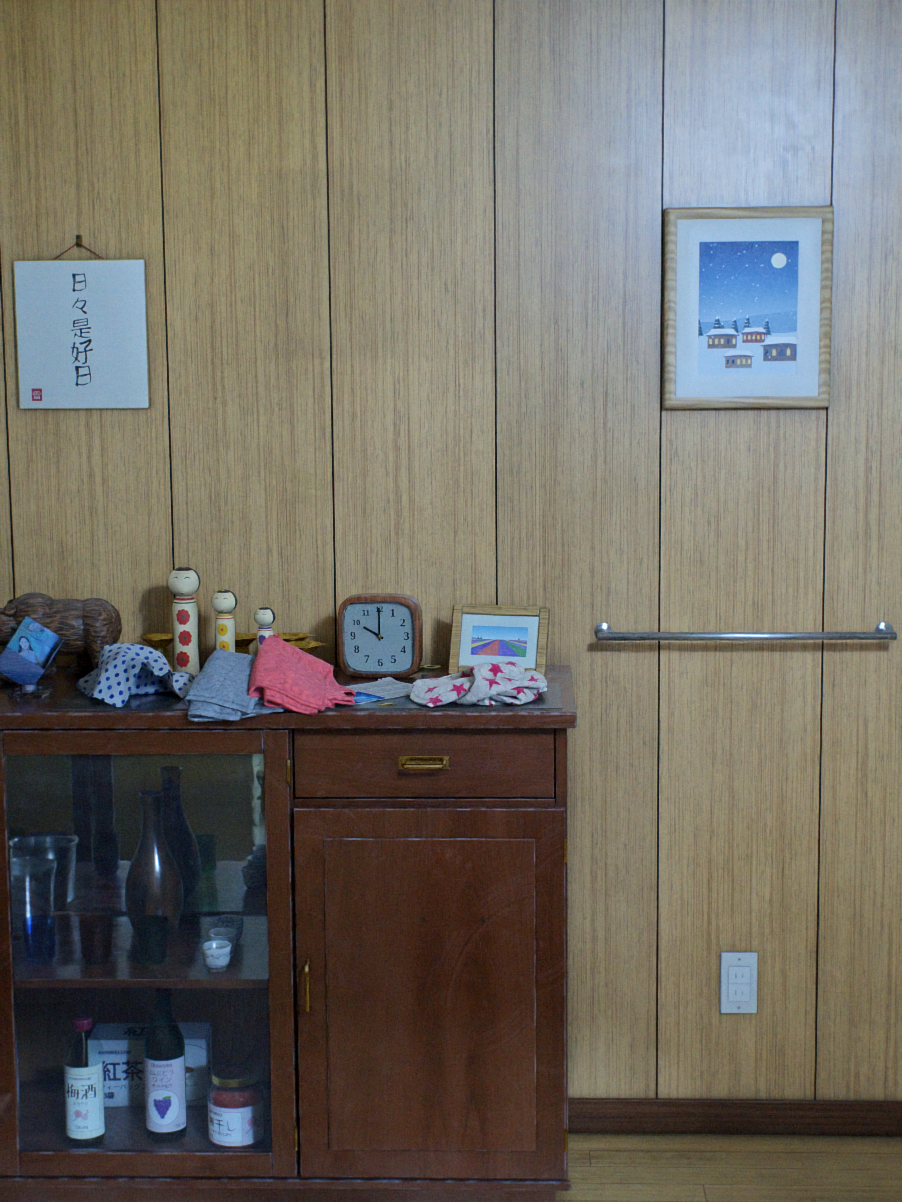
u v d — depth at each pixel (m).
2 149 3.816
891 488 3.843
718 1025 4.012
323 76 3.773
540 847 3.481
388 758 3.490
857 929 3.973
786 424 3.833
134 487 3.900
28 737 3.488
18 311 3.851
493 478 3.870
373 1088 3.552
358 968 3.521
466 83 3.764
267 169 3.802
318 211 3.810
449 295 3.823
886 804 3.934
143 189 3.817
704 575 3.882
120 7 3.769
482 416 3.854
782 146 3.759
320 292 3.832
